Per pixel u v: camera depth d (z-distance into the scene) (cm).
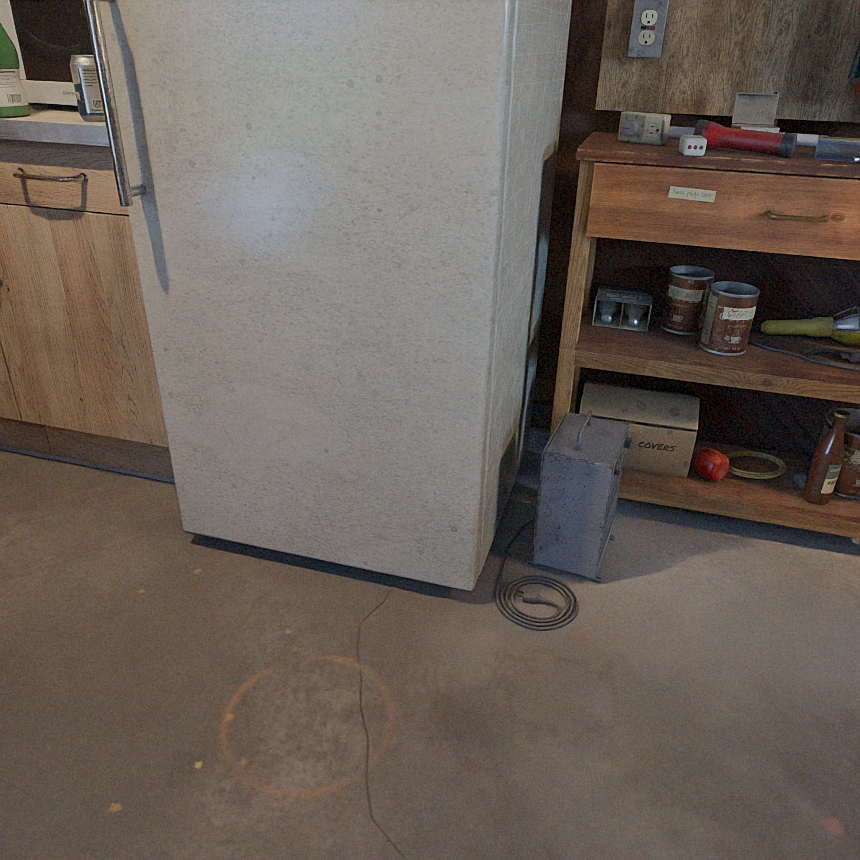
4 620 149.1
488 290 122.8
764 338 173.3
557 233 197.3
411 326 129.6
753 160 139.6
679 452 177.9
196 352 145.4
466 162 114.2
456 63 108.1
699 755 124.8
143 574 162.7
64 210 159.2
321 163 120.8
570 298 162.9
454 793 117.4
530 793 117.8
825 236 142.1
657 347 166.5
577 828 112.7
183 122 124.3
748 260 174.4
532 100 132.0
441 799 116.5
